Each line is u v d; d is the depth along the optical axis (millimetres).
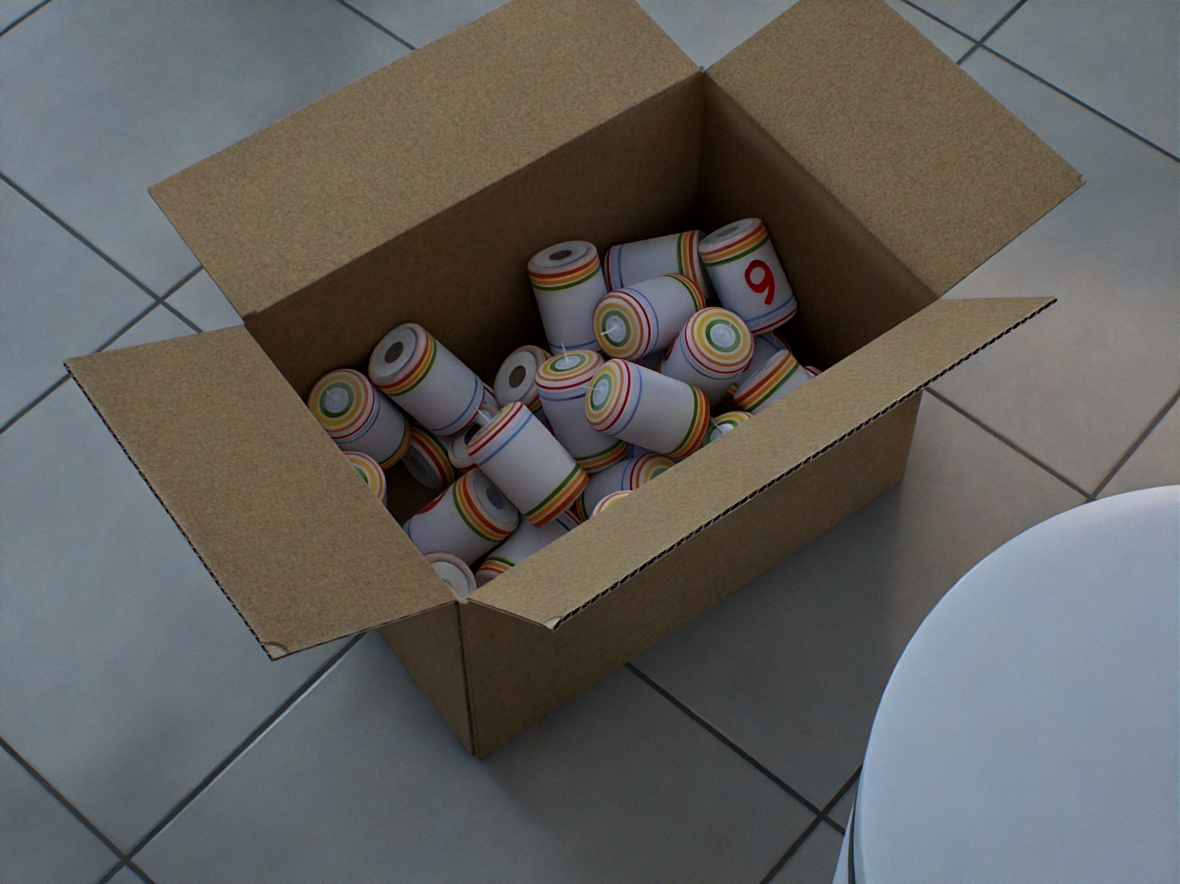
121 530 1475
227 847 1337
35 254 1621
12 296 1597
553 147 1395
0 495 1492
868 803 714
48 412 1534
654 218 1537
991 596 757
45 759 1372
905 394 1165
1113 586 755
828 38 1431
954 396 1543
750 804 1355
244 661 1415
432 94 1415
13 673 1409
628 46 1445
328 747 1378
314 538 1191
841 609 1439
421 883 1323
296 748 1378
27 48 1751
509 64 1432
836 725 1388
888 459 1452
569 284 1434
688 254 1481
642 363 1504
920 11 1776
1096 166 1674
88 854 1334
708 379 1407
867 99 1402
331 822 1347
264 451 1230
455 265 1417
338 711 1393
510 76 1426
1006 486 1497
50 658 1416
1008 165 1358
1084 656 737
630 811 1352
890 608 1439
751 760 1373
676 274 1470
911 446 1517
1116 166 1674
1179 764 711
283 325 1342
